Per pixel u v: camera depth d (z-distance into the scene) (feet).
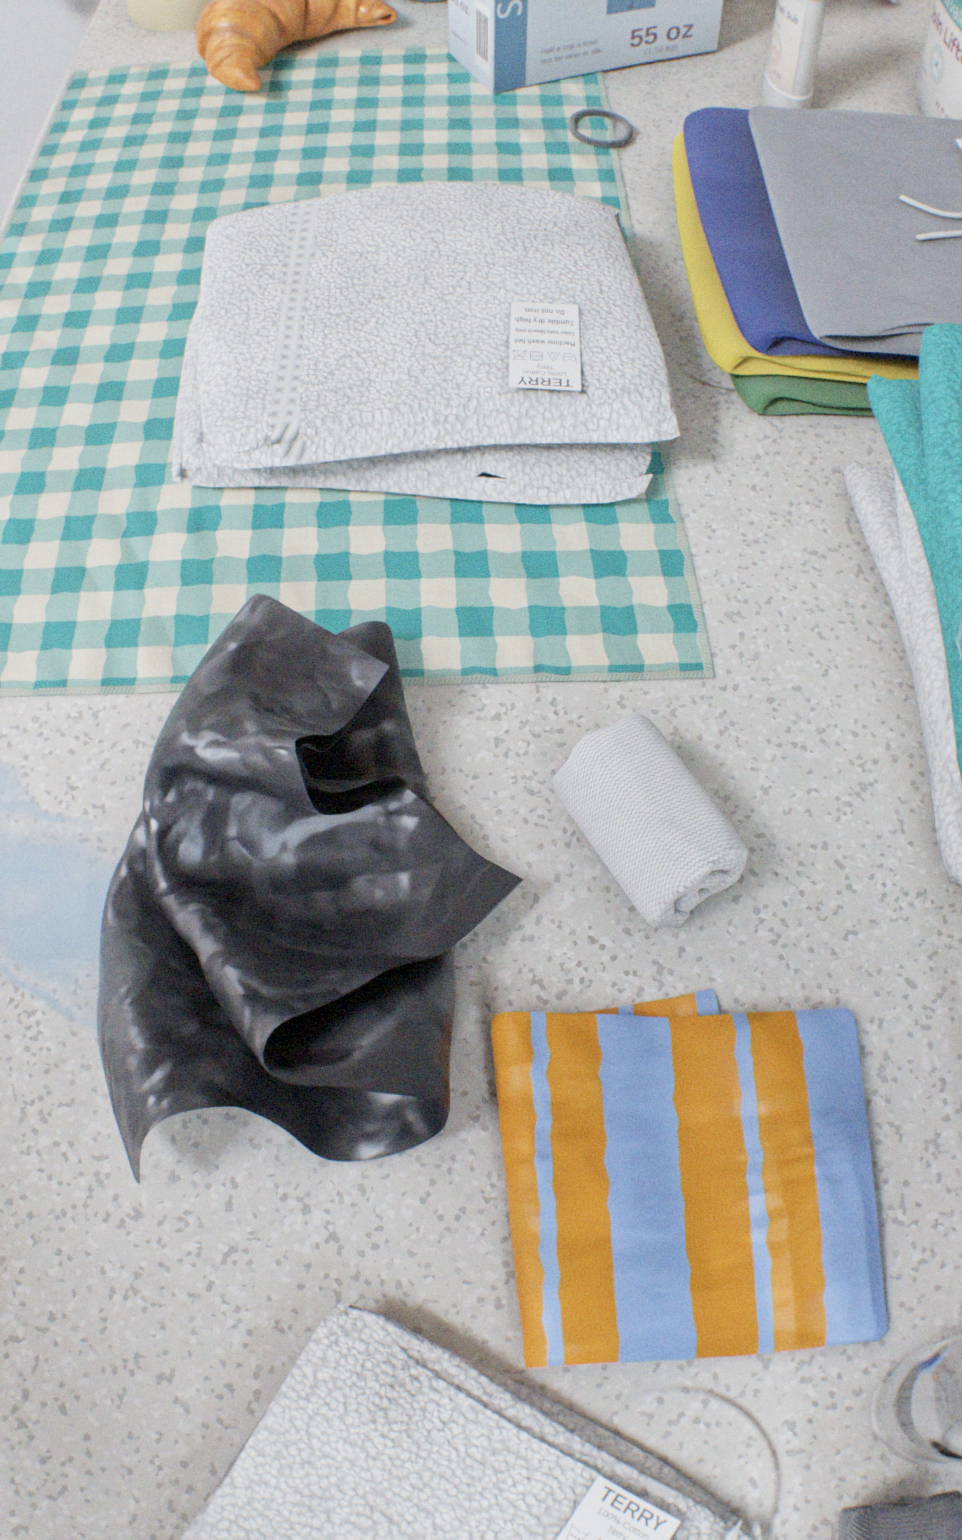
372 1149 1.317
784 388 1.835
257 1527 1.061
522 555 1.723
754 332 1.775
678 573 1.710
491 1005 1.411
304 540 1.731
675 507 1.769
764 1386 1.192
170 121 2.291
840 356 1.812
